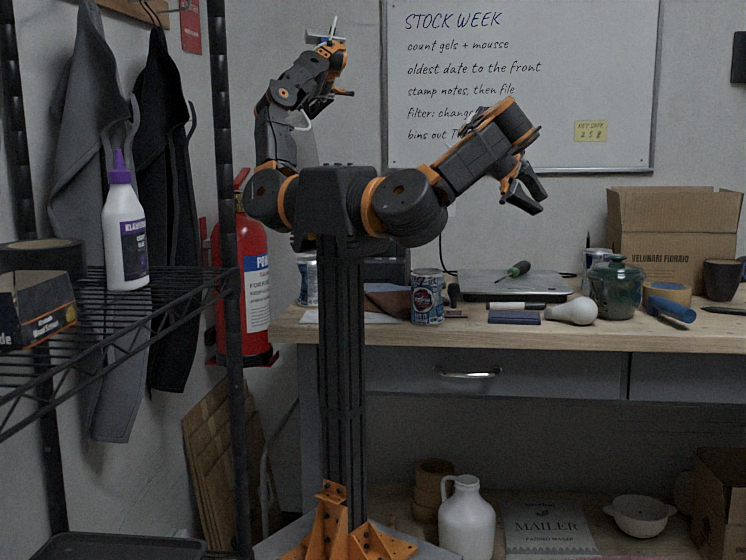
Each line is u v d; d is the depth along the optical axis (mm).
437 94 1967
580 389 1496
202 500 1775
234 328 1060
